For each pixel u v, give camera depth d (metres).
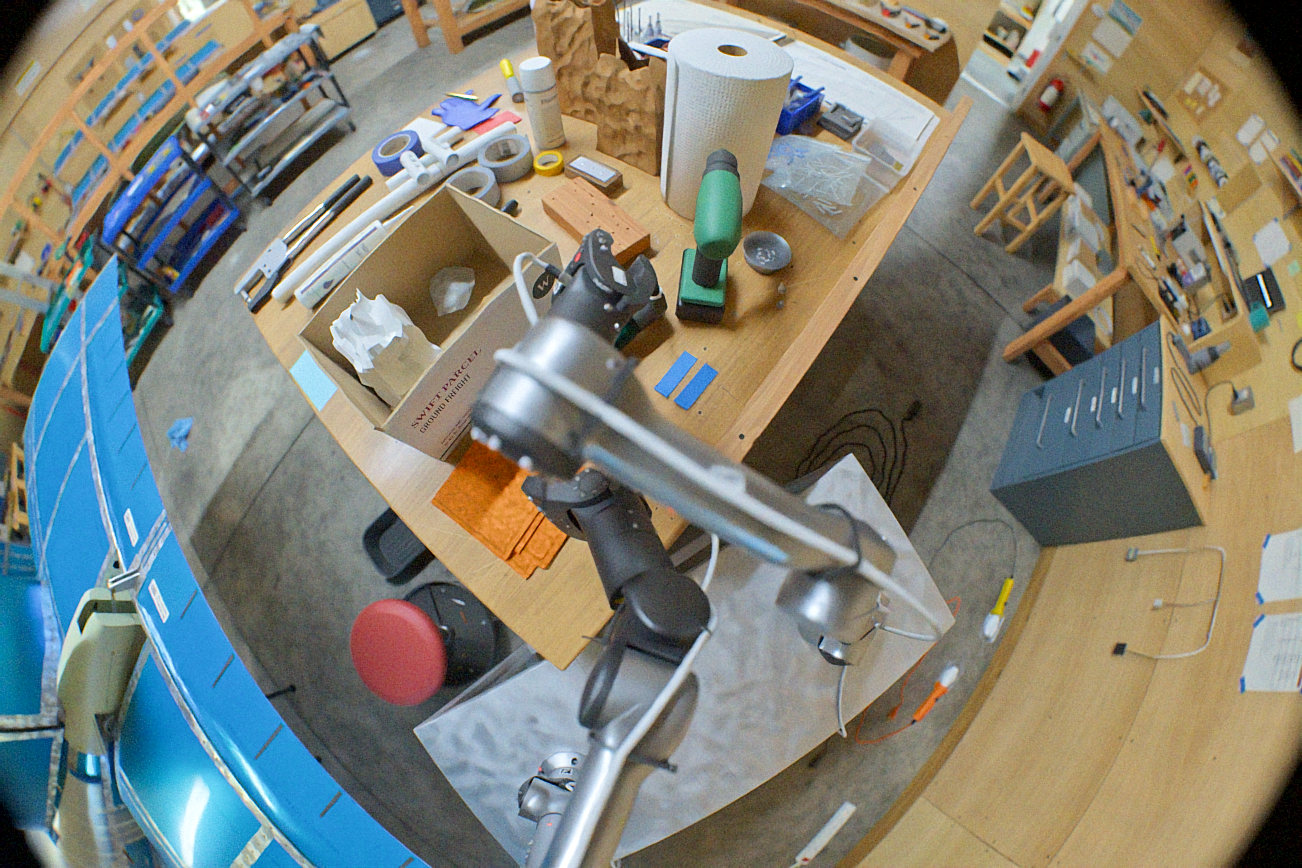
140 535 0.407
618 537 0.366
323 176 1.997
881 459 1.534
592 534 0.387
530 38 2.366
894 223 0.622
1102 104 1.533
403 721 1.273
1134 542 0.890
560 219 0.690
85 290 1.716
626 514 0.387
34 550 0.341
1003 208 1.608
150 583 0.385
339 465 1.526
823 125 0.798
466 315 0.665
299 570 1.410
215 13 0.824
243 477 1.506
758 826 1.172
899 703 1.287
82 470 0.416
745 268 0.692
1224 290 0.607
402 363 0.506
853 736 1.261
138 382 1.656
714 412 0.626
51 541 0.351
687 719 0.234
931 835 0.877
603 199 0.686
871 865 0.961
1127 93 1.216
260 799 0.310
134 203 1.048
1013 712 1.005
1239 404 0.487
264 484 1.501
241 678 0.372
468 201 0.544
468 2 2.107
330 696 1.279
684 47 0.443
